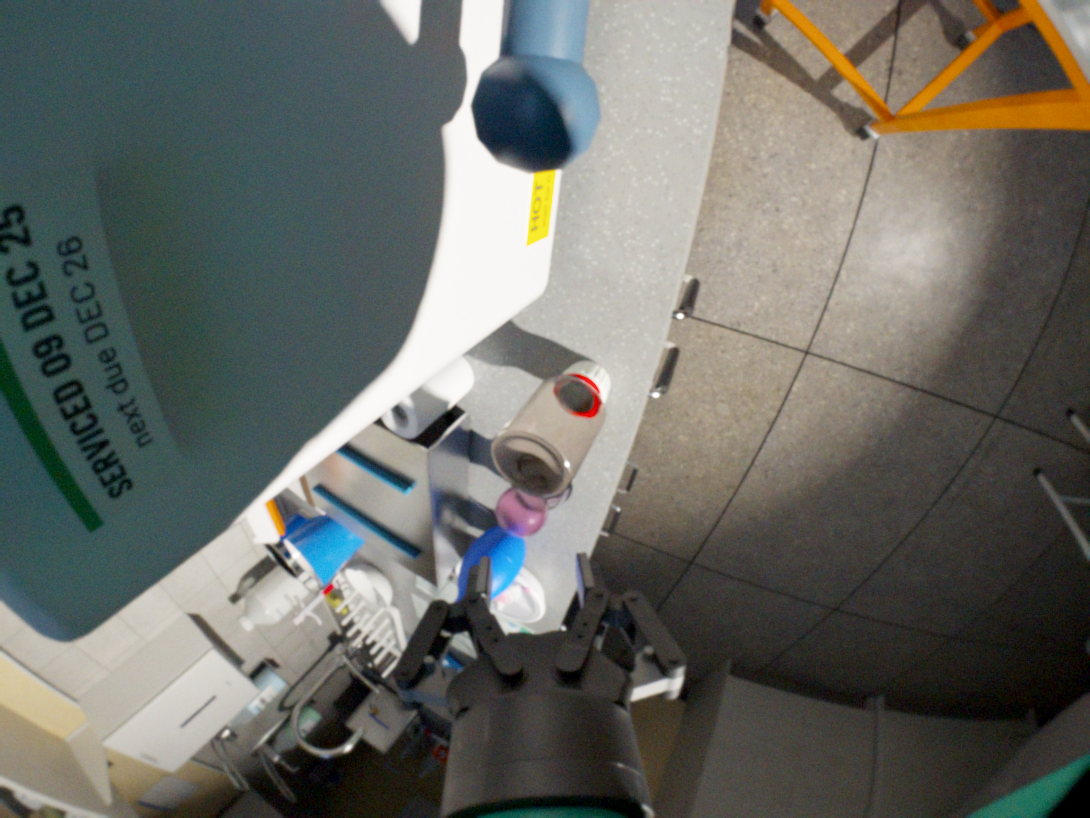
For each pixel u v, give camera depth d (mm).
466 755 103
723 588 1424
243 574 723
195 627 573
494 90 77
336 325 109
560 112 76
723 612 1471
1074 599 567
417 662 161
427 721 1244
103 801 246
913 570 986
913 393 865
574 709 114
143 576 68
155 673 468
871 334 888
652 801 1267
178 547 76
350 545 548
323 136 86
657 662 155
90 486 52
